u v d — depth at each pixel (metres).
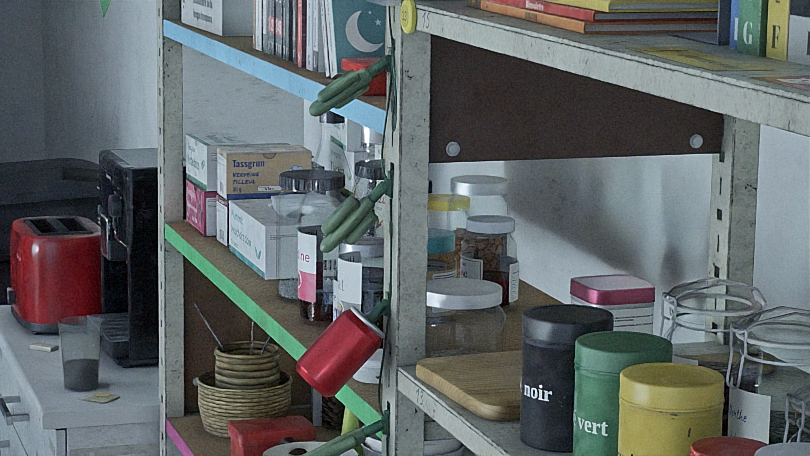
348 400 2.241
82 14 5.831
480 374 1.967
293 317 2.570
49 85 6.542
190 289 3.281
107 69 5.461
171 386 3.266
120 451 3.314
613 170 2.982
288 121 4.642
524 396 1.785
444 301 2.281
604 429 1.660
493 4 1.854
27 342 3.724
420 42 2.006
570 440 1.765
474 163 3.558
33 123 6.684
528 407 1.779
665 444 1.548
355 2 2.353
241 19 2.889
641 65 1.465
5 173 4.689
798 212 2.457
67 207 4.703
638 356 1.645
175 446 3.287
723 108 1.344
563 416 1.761
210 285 3.290
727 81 1.337
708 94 1.364
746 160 2.140
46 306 3.760
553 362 1.755
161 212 3.235
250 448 3.002
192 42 2.955
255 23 2.697
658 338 1.697
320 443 2.872
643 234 2.890
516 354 2.049
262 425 3.035
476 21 1.794
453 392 1.926
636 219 2.911
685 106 2.130
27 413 3.624
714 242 2.181
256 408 3.141
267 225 2.788
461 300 2.277
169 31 3.114
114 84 5.366
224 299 3.301
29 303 3.774
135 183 3.481
